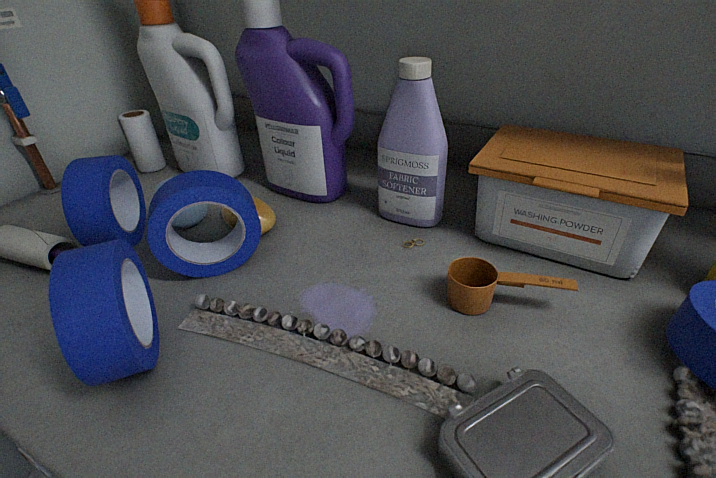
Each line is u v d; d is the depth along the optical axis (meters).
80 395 0.350
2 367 0.379
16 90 0.582
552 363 0.358
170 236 0.447
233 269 0.481
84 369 0.305
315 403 0.335
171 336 0.402
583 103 0.574
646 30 0.501
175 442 0.312
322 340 0.390
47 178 0.668
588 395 0.331
